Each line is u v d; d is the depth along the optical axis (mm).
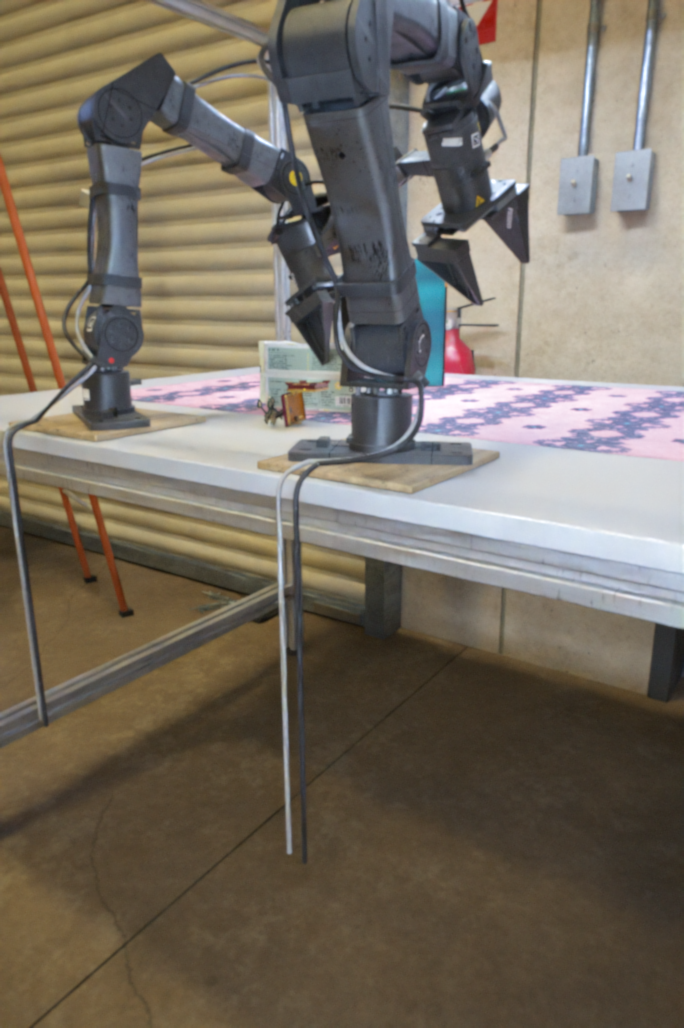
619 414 1104
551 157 1749
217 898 1284
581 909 1258
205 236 2314
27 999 1108
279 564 708
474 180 865
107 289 971
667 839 1418
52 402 939
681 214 1628
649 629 1878
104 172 939
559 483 708
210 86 2173
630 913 1251
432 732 1761
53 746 1718
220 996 1108
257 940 1201
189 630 1785
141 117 941
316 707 1870
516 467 774
